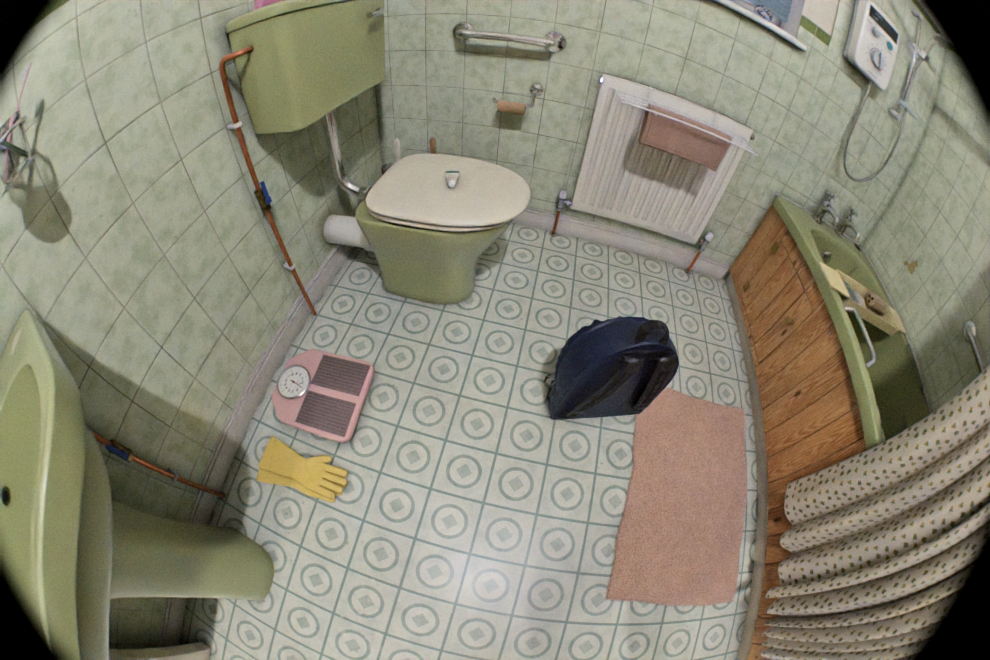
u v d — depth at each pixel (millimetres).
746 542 747
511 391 1060
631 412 1006
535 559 765
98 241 326
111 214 342
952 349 328
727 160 980
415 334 1162
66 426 125
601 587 712
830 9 304
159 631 340
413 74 1069
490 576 733
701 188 1114
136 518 331
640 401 868
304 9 431
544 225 1521
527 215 1501
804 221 917
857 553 286
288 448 875
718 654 517
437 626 638
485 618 661
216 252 679
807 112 691
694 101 885
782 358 905
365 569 715
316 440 916
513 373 1098
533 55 932
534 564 756
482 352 1137
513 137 1219
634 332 744
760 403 996
